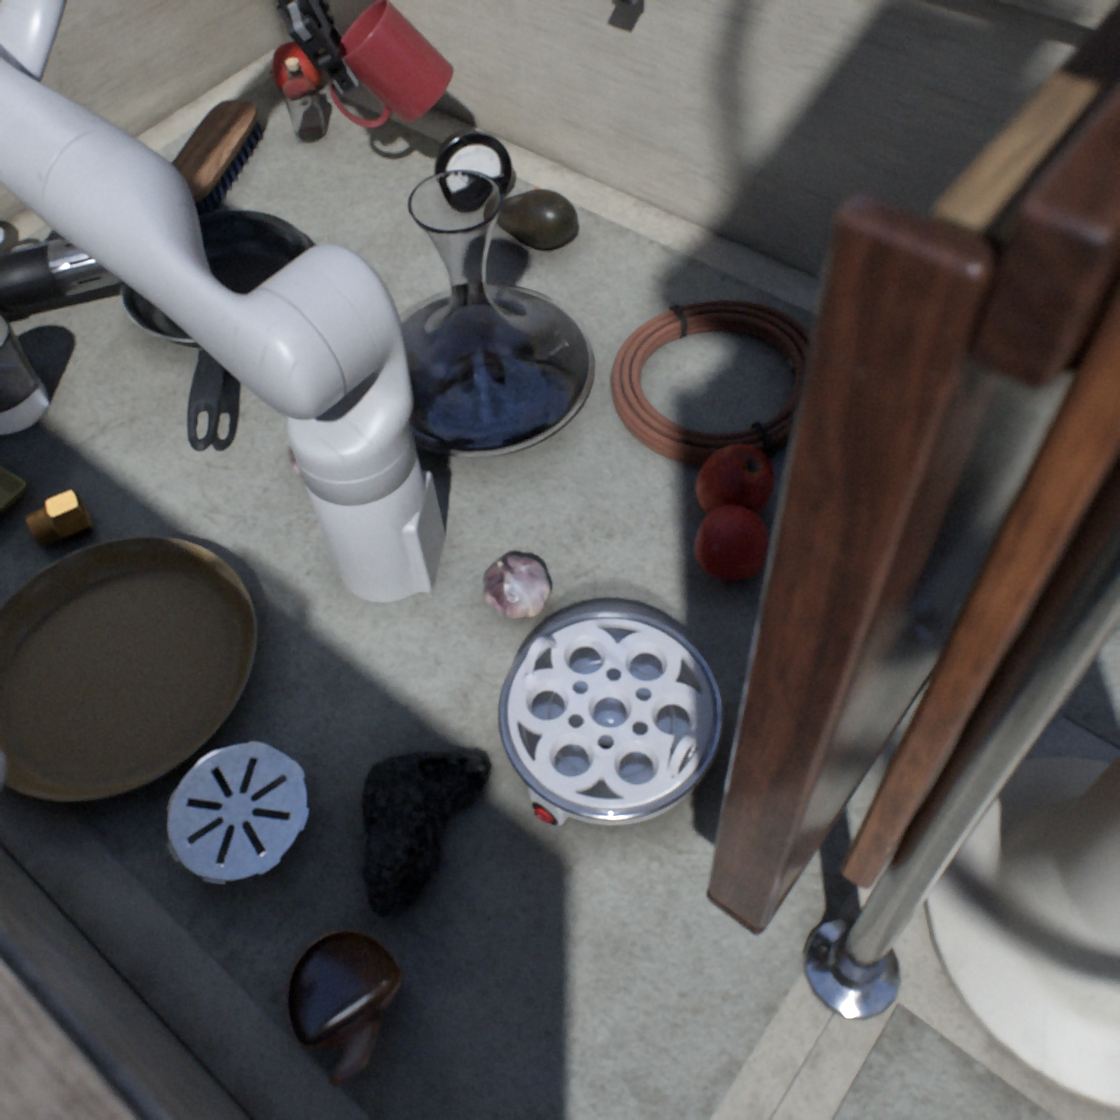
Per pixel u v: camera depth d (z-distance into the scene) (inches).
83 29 50.46
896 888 23.06
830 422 12.44
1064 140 10.84
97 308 47.59
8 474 41.12
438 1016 29.35
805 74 39.54
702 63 42.24
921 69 36.47
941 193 39.08
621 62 44.91
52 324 47.17
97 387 44.66
